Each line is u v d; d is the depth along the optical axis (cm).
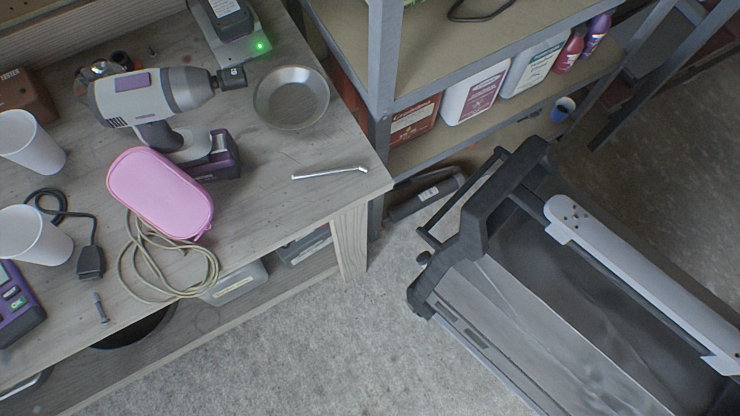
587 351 92.5
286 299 171.4
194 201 79.9
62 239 81.3
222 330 156.9
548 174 102.7
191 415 157.8
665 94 202.3
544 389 125.6
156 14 101.6
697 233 180.3
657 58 189.4
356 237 128.4
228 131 93.5
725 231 180.6
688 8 129.0
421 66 96.6
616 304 92.9
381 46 75.2
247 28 92.0
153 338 151.1
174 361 163.8
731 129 196.3
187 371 162.7
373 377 162.0
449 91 124.8
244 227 86.5
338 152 91.9
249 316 159.2
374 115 95.8
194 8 97.8
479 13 101.5
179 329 152.1
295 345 165.7
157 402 159.2
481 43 98.7
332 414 157.9
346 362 163.7
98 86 64.6
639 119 197.9
